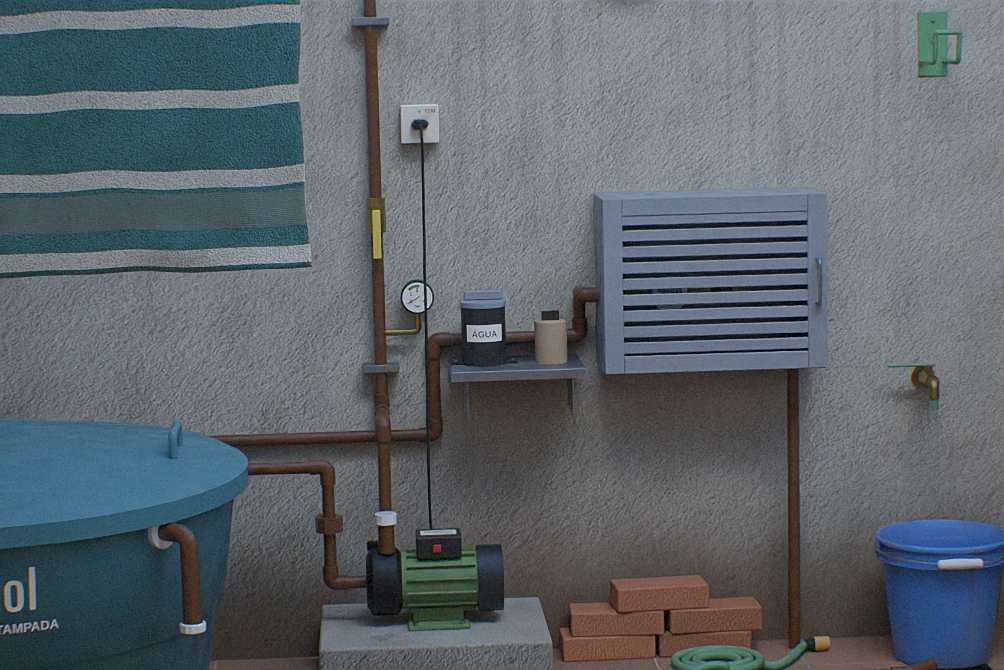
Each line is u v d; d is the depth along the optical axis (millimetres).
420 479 4963
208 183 3310
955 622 4767
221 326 4897
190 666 4263
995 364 4998
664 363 4791
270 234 3328
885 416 4999
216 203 3313
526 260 4913
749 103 4895
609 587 5016
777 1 4870
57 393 4897
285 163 3319
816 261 4781
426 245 4898
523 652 4633
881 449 5009
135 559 4046
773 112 4900
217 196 3312
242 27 3282
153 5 3274
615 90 4876
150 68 3288
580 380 4953
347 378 4926
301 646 4994
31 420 4509
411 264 4901
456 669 4630
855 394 4990
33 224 3306
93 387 4899
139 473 4166
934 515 5034
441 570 4738
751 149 4908
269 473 4731
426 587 4732
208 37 3280
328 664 4615
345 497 4959
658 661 4907
